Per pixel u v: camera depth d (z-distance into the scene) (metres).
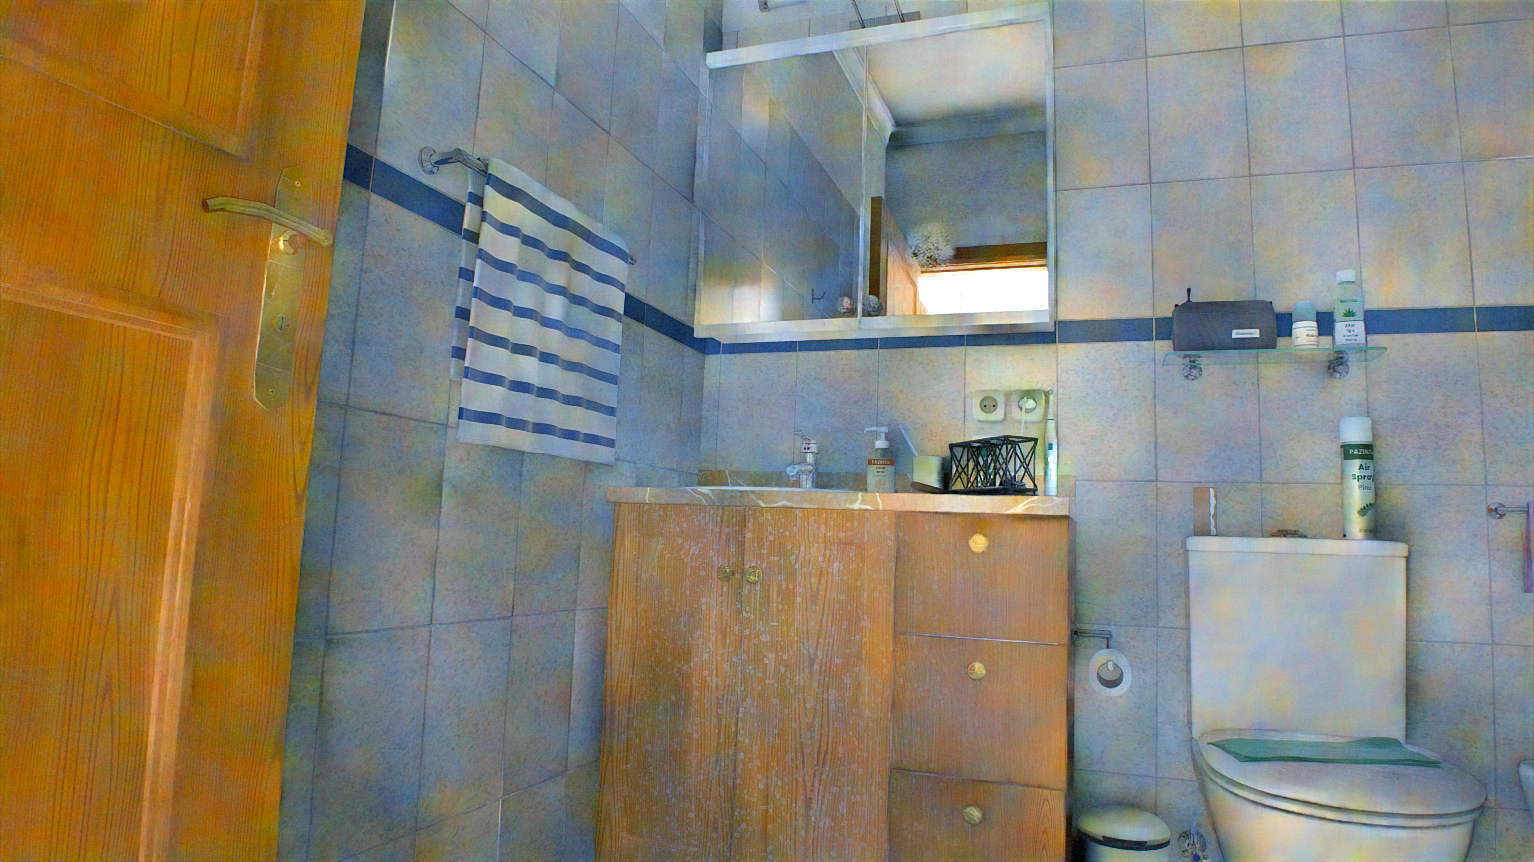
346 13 0.938
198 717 0.778
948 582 1.595
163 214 0.755
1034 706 1.516
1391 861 1.125
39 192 0.661
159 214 0.752
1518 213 1.708
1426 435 1.717
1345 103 1.848
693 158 2.230
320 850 1.140
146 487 0.748
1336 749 1.350
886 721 1.598
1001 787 1.516
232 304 0.817
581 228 1.596
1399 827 1.130
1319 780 1.186
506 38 1.523
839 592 1.662
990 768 1.526
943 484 1.974
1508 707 1.607
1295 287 1.837
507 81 1.527
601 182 1.819
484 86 1.469
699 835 1.697
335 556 1.176
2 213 0.637
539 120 1.616
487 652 1.471
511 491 1.537
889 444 2.028
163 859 0.737
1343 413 1.775
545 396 1.502
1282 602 1.613
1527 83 1.730
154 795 0.740
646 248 1.999
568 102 1.705
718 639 1.730
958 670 1.568
